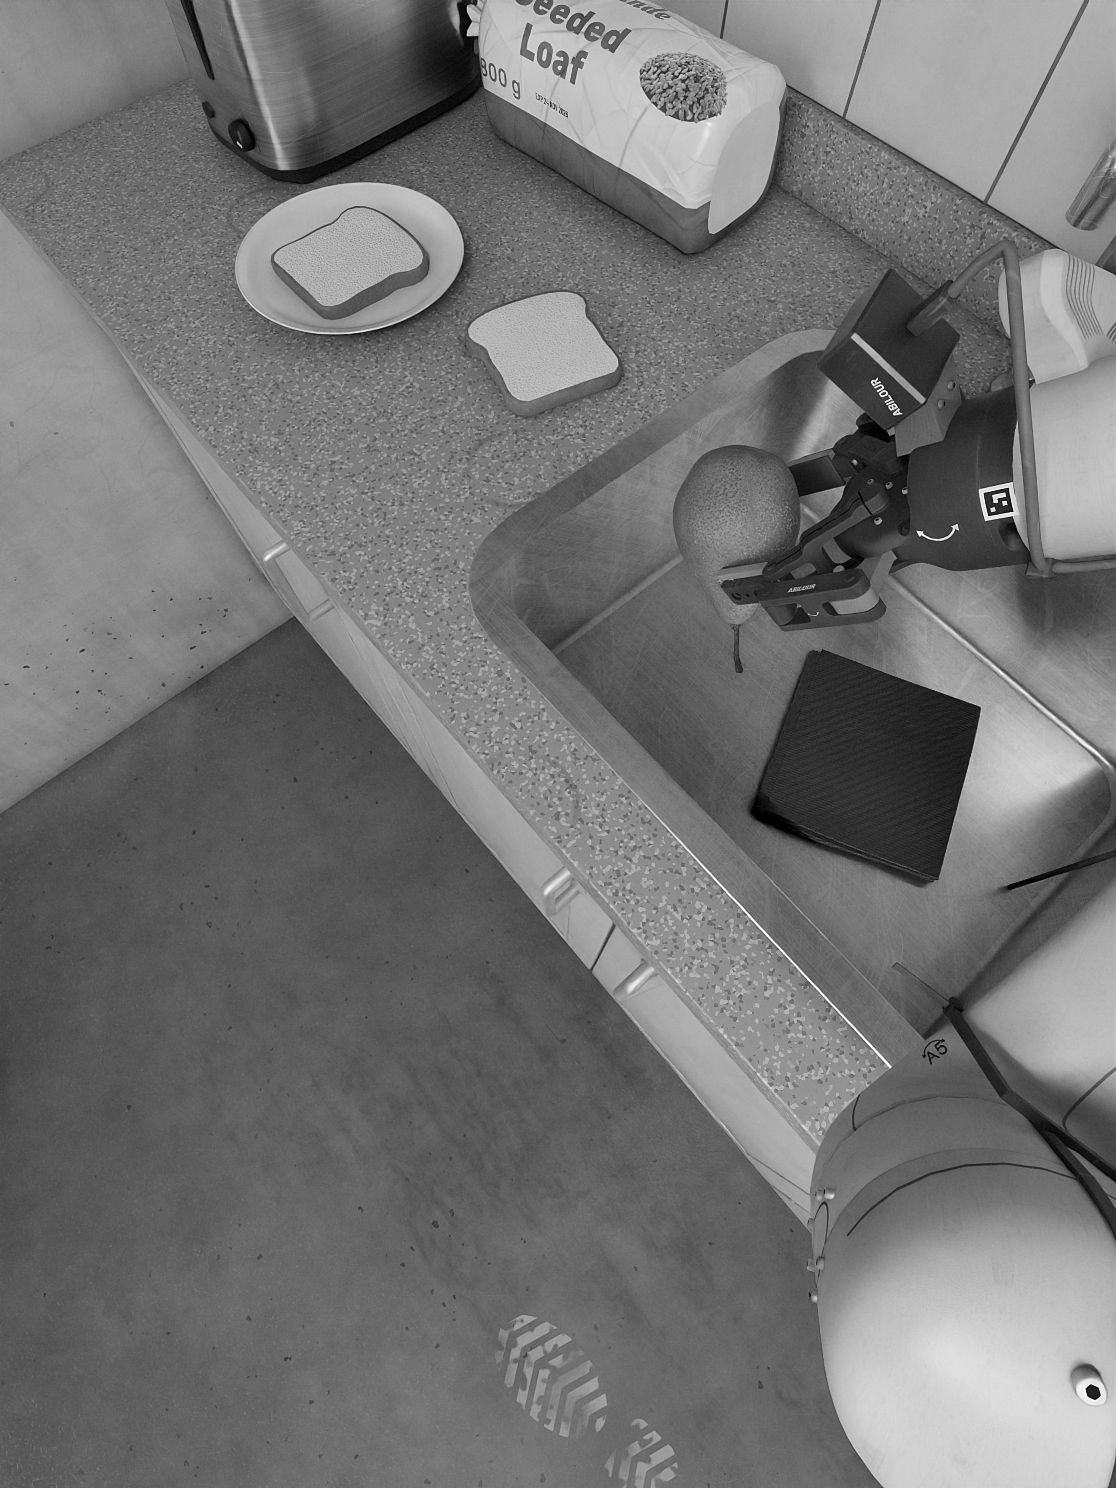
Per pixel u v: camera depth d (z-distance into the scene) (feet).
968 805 2.054
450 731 1.639
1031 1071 0.716
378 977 4.174
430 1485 3.318
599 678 2.202
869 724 2.080
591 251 2.119
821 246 2.131
